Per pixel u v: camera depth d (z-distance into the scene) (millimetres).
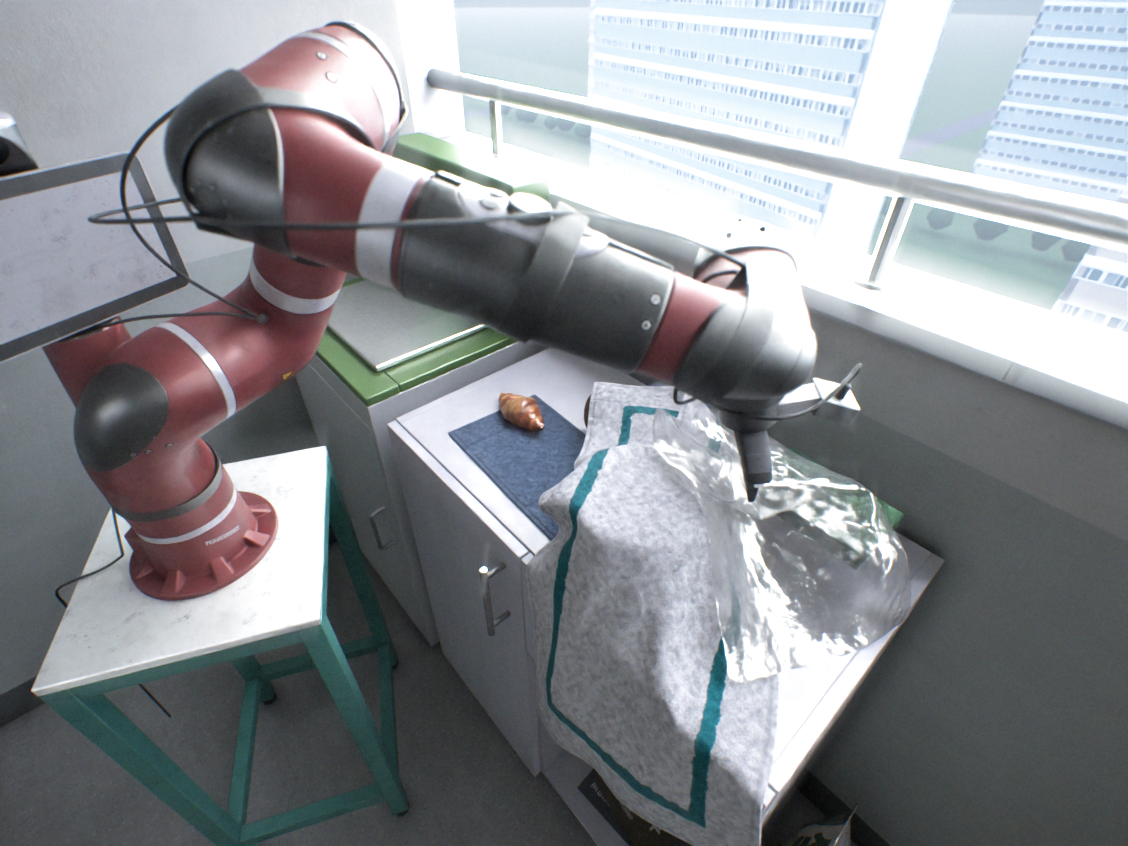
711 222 976
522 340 414
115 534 908
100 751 1375
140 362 627
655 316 380
